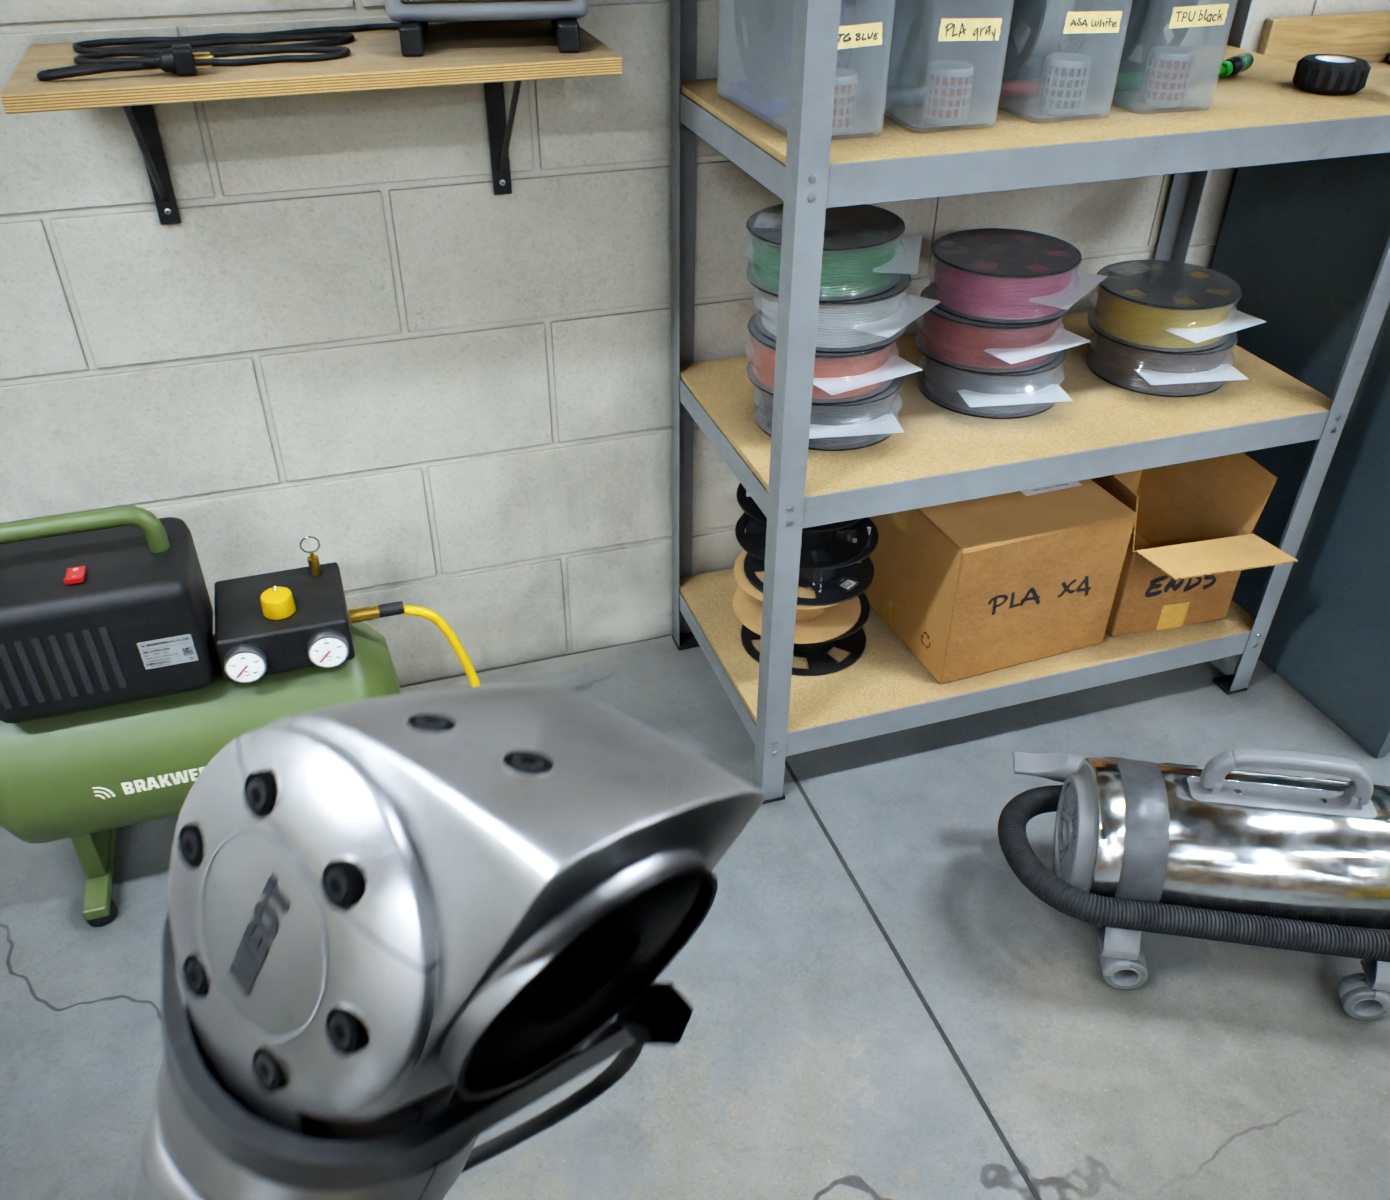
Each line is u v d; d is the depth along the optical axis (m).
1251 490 1.838
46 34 1.327
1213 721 1.927
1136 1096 1.383
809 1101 1.377
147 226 1.469
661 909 0.210
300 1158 0.208
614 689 1.987
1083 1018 1.469
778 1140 1.337
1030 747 1.874
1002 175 1.305
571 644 2.056
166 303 1.527
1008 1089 1.390
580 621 2.029
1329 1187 1.296
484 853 0.179
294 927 0.190
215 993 0.206
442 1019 0.186
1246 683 1.981
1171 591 1.866
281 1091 0.201
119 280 1.494
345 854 0.185
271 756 0.197
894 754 1.859
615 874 0.190
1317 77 1.494
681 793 0.196
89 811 1.476
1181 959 1.542
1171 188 1.896
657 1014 0.231
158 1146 0.236
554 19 1.336
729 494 1.977
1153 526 2.085
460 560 1.886
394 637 1.929
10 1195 1.283
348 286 1.587
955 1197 1.285
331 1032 0.186
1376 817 1.389
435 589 1.902
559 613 2.006
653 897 0.202
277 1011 0.194
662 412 1.848
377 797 0.187
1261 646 1.936
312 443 1.697
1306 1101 1.379
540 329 1.707
